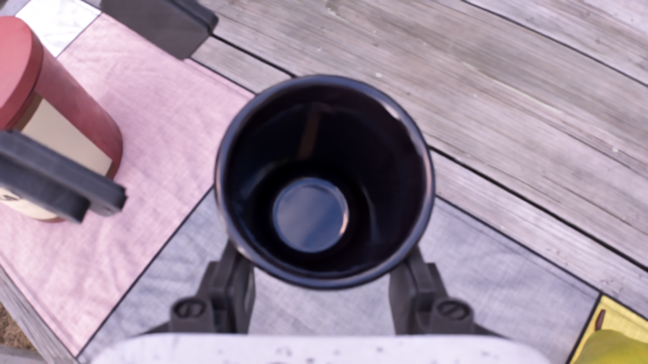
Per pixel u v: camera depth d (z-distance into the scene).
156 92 0.399
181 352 0.085
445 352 0.086
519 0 0.392
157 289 0.317
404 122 0.147
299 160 0.204
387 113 0.149
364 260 0.151
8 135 0.107
